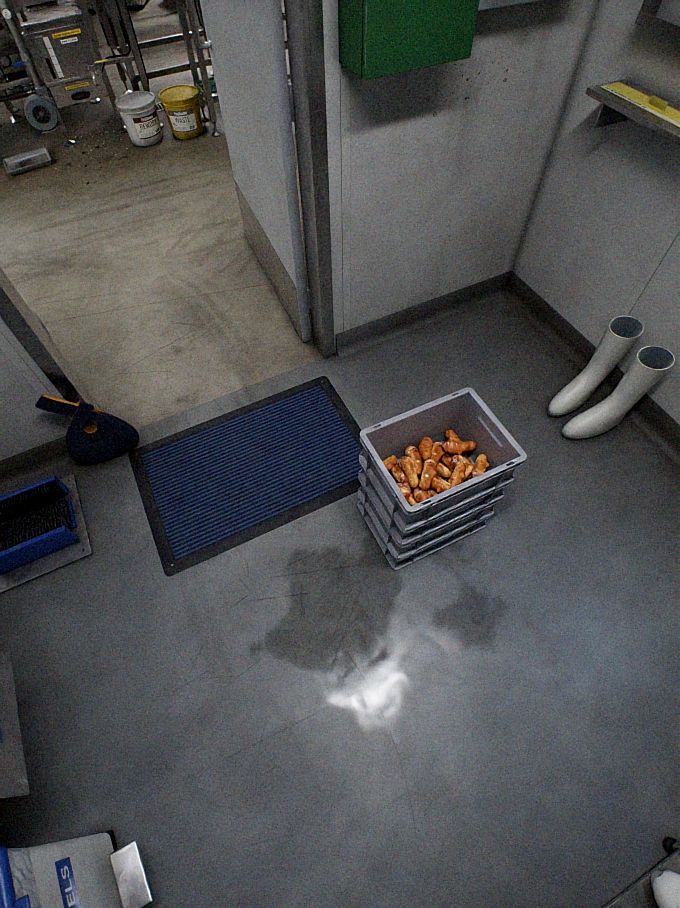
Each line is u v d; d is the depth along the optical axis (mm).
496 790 1319
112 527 1779
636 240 1691
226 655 1530
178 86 3308
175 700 1462
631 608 1577
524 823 1276
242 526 1767
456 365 2170
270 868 1238
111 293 2499
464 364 2173
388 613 1590
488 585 1632
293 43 1265
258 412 2048
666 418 1865
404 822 1286
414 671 1493
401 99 1441
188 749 1391
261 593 1636
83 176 3168
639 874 1206
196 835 1279
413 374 2147
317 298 1957
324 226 1668
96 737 1410
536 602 1597
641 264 1711
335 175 1541
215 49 1894
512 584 1632
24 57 2893
